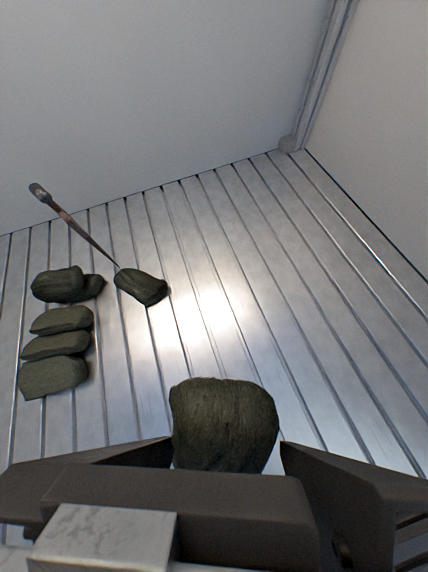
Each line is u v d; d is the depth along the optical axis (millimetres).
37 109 379
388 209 437
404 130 364
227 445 84
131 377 398
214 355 389
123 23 325
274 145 612
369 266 435
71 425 363
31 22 297
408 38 320
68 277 405
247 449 84
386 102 376
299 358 372
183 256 506
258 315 413
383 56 358
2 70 327
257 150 608
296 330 394
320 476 64
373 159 432
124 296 461
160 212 560
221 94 453
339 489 53
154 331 420
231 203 565
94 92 384
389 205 432
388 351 363
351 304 405
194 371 380
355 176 485
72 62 343
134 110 427
